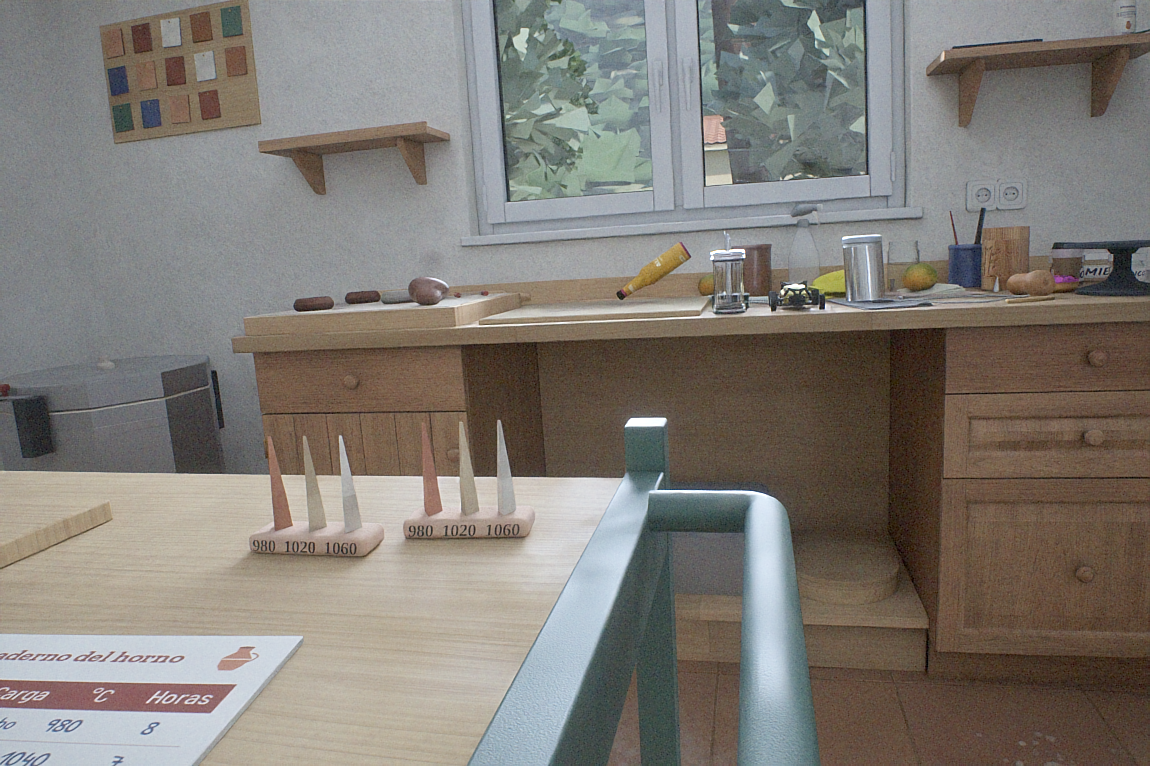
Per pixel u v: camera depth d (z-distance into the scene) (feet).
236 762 0.747
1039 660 5.374
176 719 0.809
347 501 1.292
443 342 5.586
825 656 5.836
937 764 4.657
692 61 7.170
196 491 1.723
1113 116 6.314
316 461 6.191
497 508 1.372
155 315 8.815
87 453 6.200
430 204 7.820
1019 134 6.506
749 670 0.759
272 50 7.908
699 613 5.937
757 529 1.116
